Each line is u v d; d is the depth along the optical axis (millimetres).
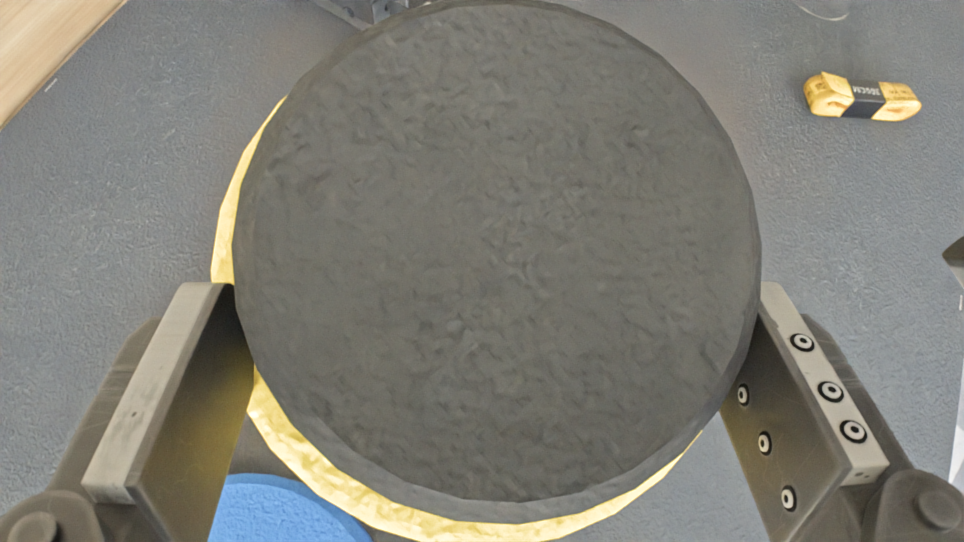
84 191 347
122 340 313
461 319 76
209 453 79
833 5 490
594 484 76
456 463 74
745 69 443
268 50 404
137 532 61
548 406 76
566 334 77
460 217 77
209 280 333
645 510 307
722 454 322
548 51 82
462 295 76
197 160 363
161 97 380
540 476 75
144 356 73
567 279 78
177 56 395
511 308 77
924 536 57
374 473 74
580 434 76
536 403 76
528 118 80
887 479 69
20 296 316
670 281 80
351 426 73
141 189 351
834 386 74
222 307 85
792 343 81
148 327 83
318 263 74
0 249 326
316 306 74
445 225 77
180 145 366
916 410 344
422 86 79
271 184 75
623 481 78
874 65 465
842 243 388
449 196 78
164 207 348
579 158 80
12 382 296
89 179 350
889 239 394
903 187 414
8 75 360
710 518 308
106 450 62
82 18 398
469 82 80
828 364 78
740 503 312
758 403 86
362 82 78
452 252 77
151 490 62
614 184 81
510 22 81
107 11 417
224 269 100
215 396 82
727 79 437
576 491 75
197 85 387
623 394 77
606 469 76
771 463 81
